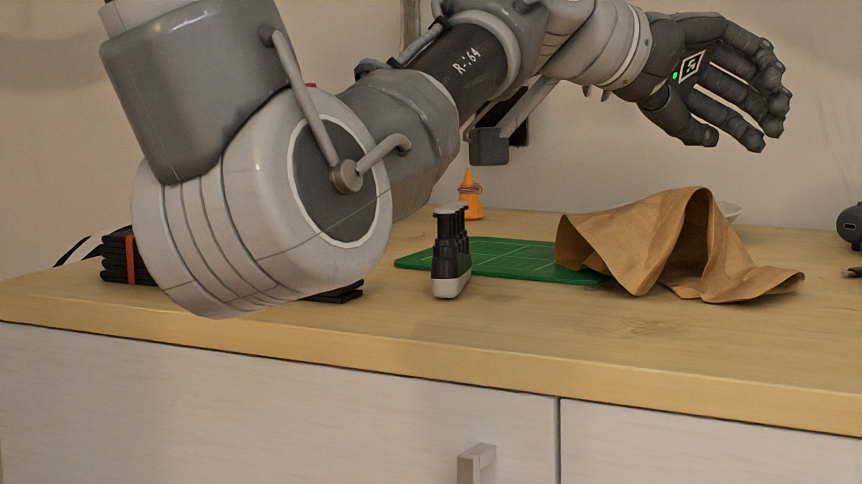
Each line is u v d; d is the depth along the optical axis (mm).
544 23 905
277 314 1003
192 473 1045
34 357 1107
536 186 1432
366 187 693
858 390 792
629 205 1070
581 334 928
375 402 953
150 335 1035
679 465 851
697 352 877
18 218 1800
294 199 653
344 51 1519
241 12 660
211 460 1034
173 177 670
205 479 1039
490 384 900
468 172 1362
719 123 1087
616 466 872
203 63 653
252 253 657
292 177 654
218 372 1017
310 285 670
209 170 662
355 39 1510
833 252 1170
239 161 651
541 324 956
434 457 937
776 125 1046
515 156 1438
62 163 1748
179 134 660
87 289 1100
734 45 1053
